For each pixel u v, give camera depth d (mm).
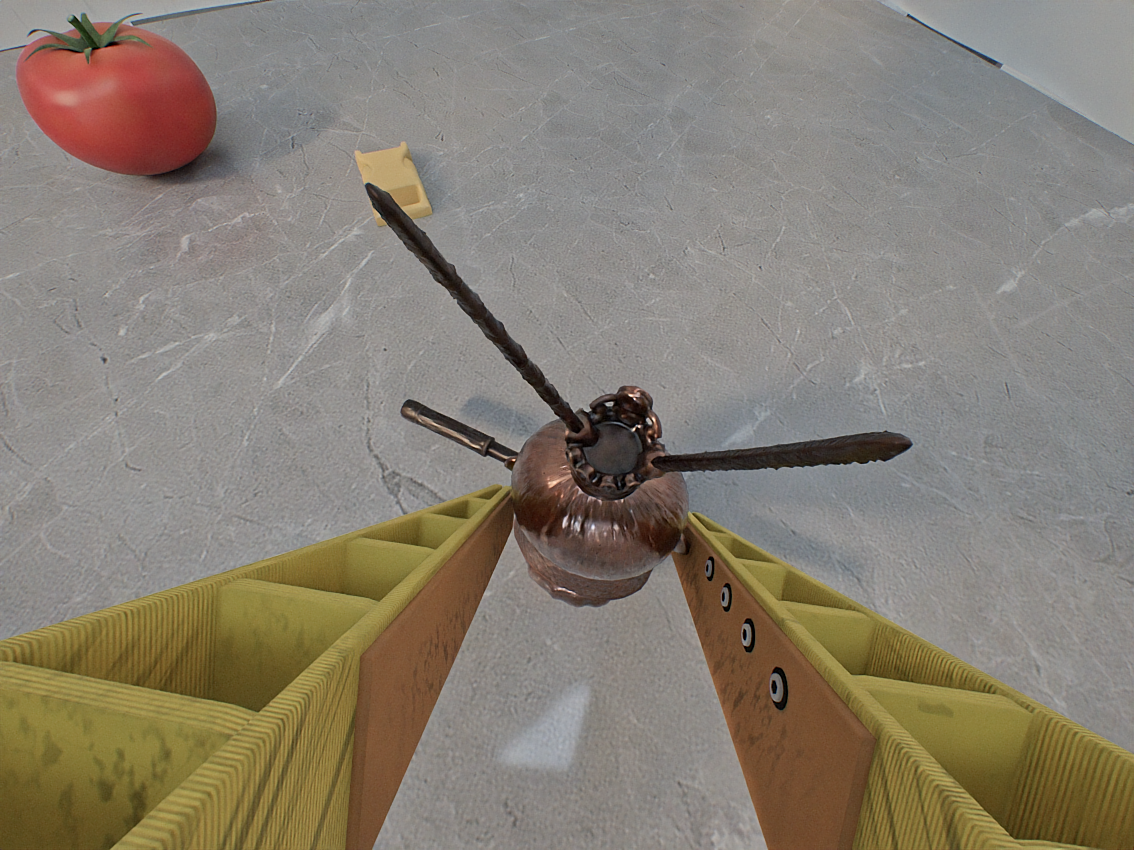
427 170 209
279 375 155
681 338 169
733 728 56
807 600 64
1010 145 239
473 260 184
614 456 70
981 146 238
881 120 245
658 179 213
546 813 104
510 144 220
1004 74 276
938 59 281
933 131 242
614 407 72
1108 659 124
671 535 78
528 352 164
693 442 150
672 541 79
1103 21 242
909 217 208
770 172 219
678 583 129
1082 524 142
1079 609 130
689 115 239
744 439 151
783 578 69
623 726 112
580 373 160
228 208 192
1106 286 192
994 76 274
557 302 175
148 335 161
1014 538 139
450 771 107
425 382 156
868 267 191
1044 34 262
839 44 284
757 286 183
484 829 102
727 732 113
